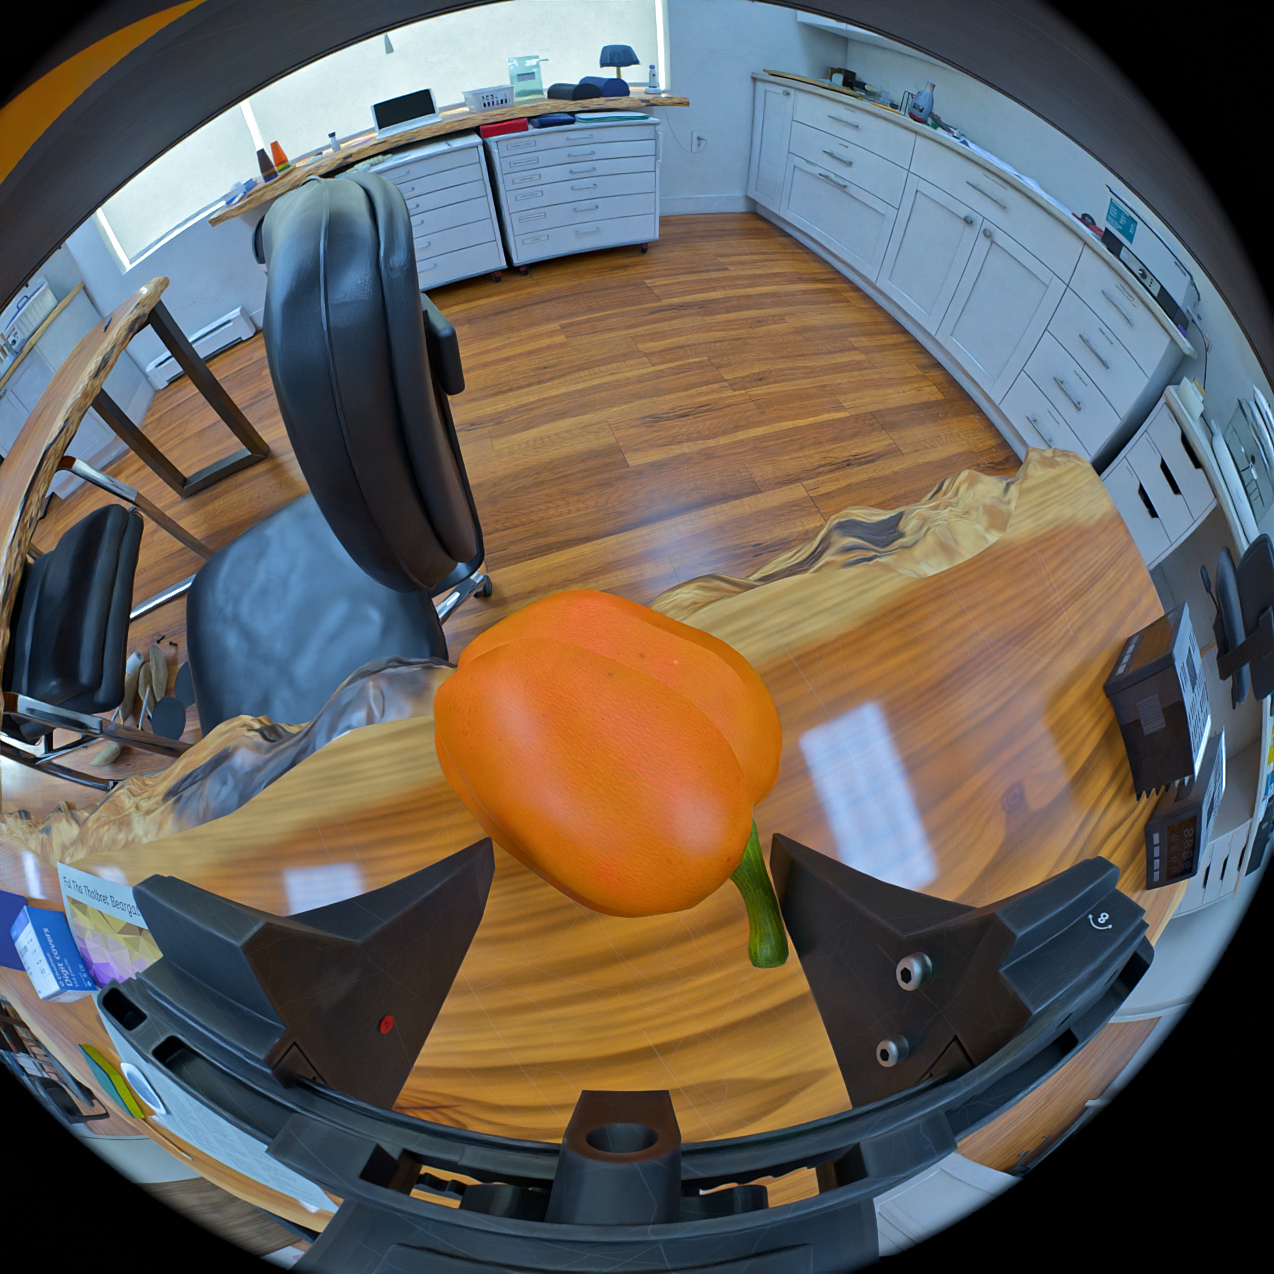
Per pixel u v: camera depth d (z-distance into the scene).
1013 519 0.224
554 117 1.195
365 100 1.150
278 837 0.181
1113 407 0.634
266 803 0.189
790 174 1.553
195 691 0.562
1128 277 0.345
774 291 1.610
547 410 1.348
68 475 1.456
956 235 0.950
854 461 1.184
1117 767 0.137
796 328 1.483
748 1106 0.105
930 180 0.896
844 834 0.165
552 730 0.081
